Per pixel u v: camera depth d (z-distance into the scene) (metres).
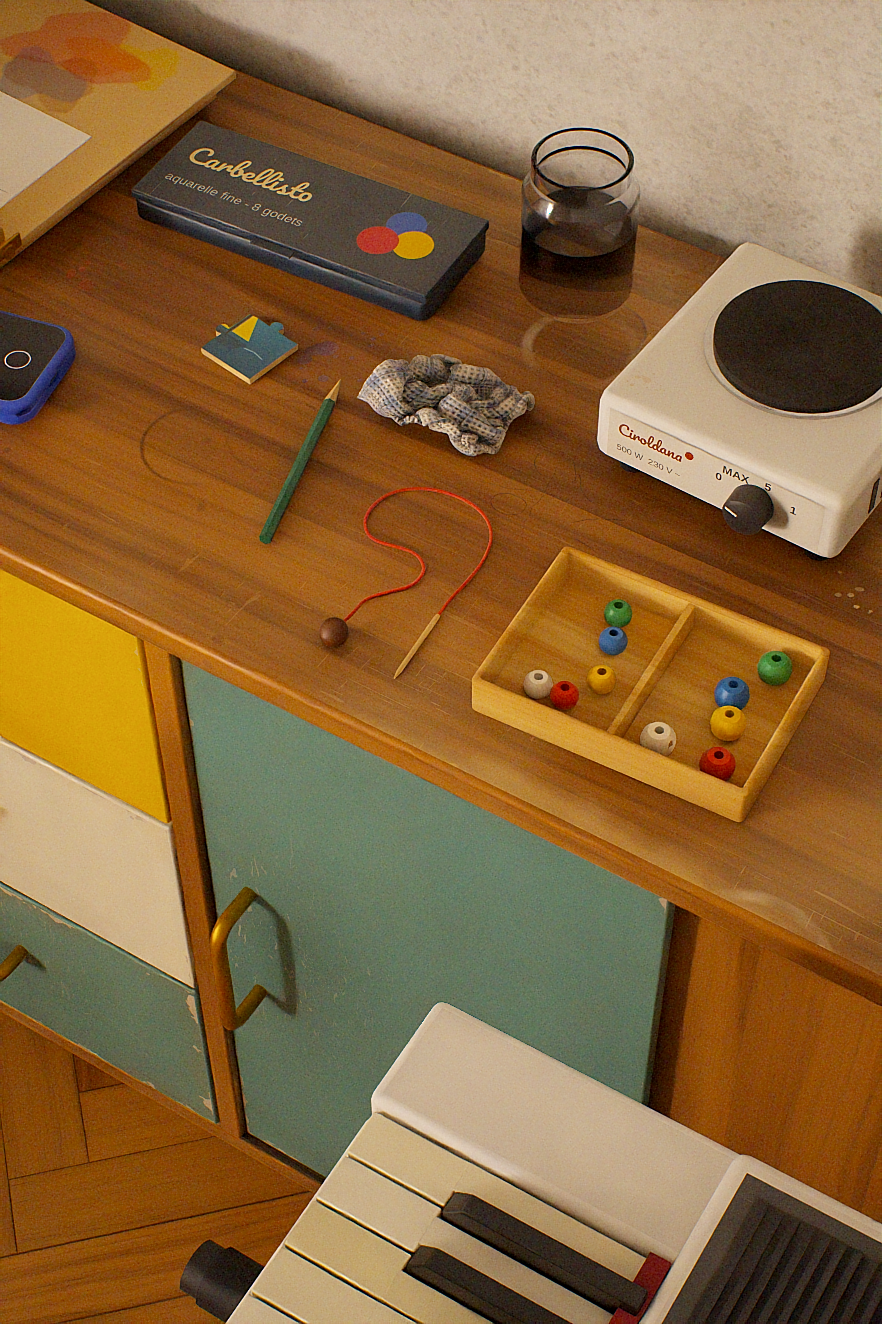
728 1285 0.889
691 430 1.196
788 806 1.110
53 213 1.369
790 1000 1.153
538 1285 0.899
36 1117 1.830
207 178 1.386
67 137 1.412
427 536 1.226
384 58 1.446
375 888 1.278
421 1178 0.929
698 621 1.174
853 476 1.173
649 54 1.328
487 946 1.253
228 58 1.524
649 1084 1.272
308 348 1.322
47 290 1.355
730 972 1.166
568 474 1.256
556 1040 1.283
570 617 1.183
